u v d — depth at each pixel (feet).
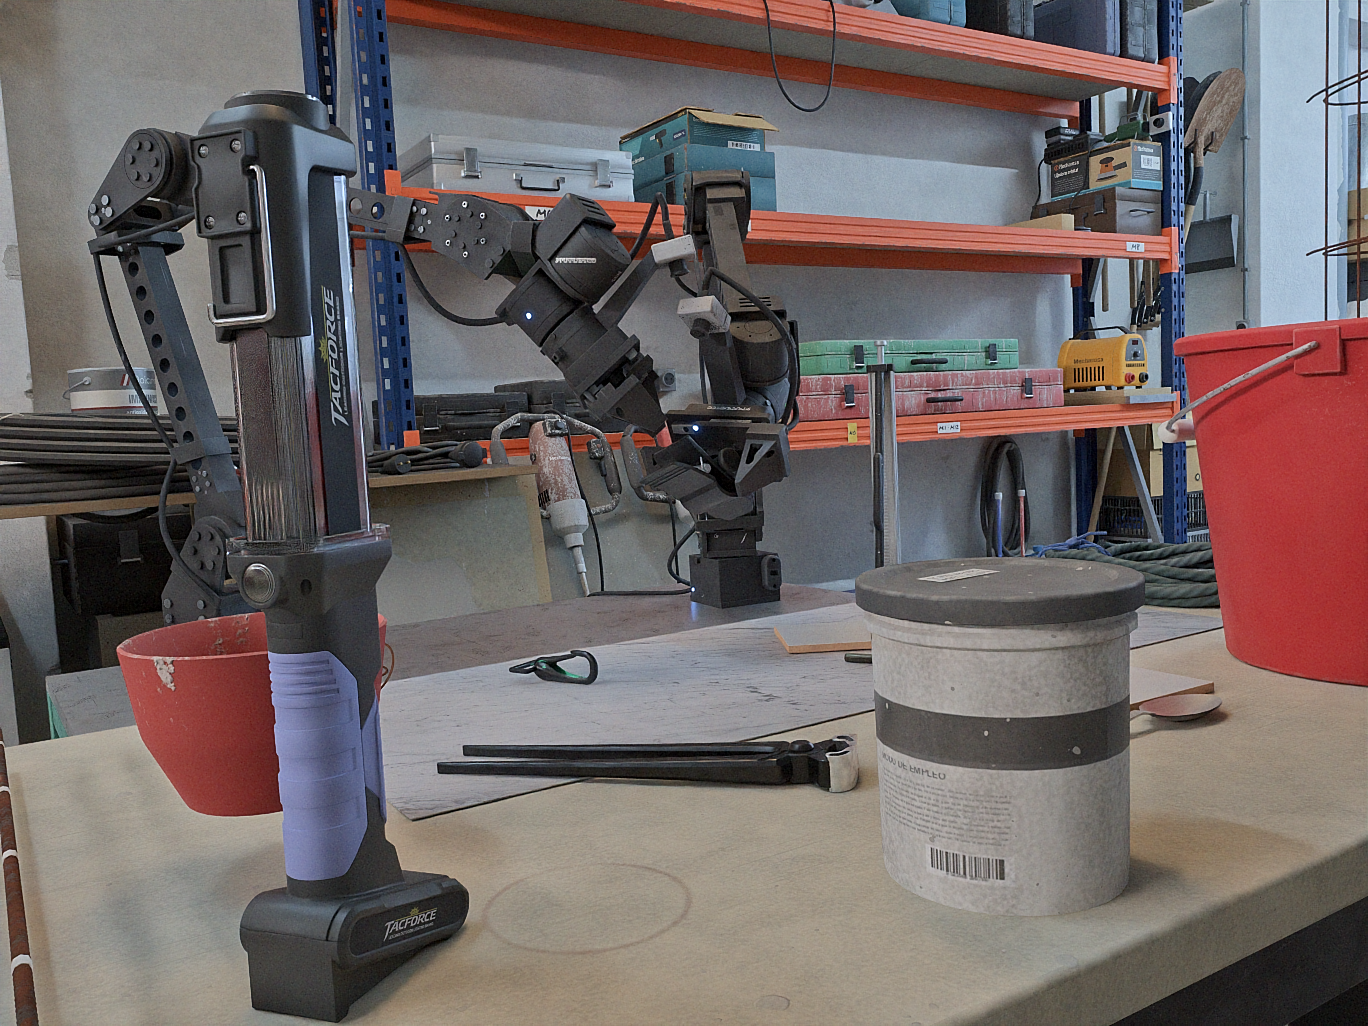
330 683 1.423
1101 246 13.126
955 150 14.190
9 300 7.824
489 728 2.699
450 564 7.545
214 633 2.048
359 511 1.472
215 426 3.900
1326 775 2.101
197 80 9.509
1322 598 2.711
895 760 1.684
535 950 1.560
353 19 8.463
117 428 6.106
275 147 1.328
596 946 1.563
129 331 9.322
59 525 8.610
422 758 2.480
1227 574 2.980
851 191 13.327
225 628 2.061
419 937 1.531
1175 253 13.817
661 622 4.714
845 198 13.284
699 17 10.882
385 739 2.650
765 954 1.514
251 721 1.719
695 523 4.928
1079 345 14.188
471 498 7.688
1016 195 14.810
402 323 8.871
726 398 3.399
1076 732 1.567
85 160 9.098
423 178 9.102
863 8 11.249
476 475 7.303
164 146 3.662
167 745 1.742
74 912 1.774
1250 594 2.889
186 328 3.930
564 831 2.009
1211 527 3.051
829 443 11.112
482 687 3.130
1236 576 2.933
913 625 1.618
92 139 9.118
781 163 12.767
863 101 13.360
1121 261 16.001
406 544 7.410
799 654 3.343
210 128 1.337
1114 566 1.749
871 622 1.701
